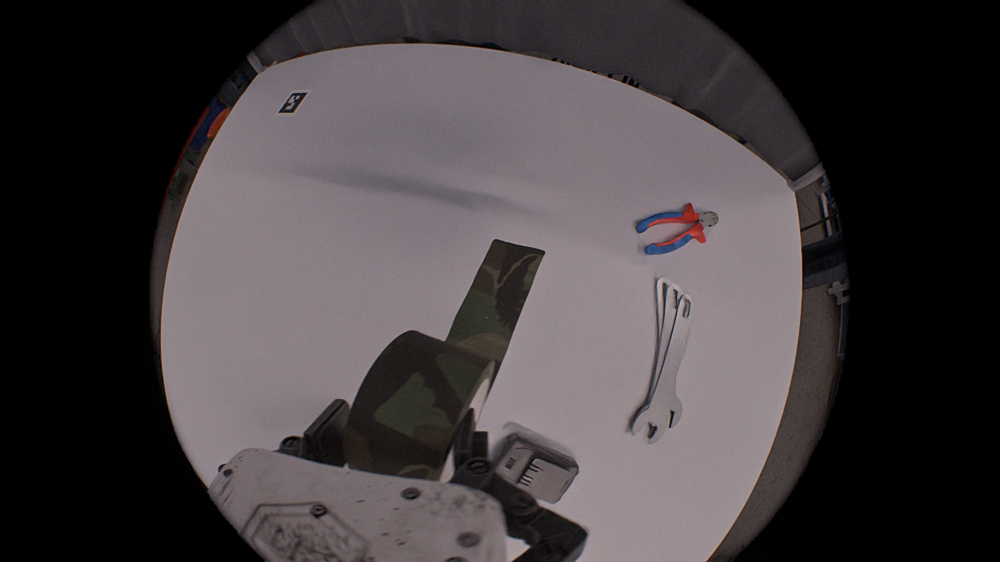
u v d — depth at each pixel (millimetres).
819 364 1304
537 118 488
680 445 428
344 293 453
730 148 492
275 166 480
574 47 455
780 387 436
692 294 456
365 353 443
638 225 452
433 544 56
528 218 467
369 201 469
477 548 57
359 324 448
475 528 63
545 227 465
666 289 447
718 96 426
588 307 453
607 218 468
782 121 339
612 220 468
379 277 456
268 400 431
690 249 464
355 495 68
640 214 469
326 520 56
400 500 70
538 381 441
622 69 488
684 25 277
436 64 504
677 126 493
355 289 454
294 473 71
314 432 114
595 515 416
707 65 350
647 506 416
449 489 77
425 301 452
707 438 429
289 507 56
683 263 461
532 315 451
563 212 468
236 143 492
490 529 64
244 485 56
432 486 77
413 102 492
